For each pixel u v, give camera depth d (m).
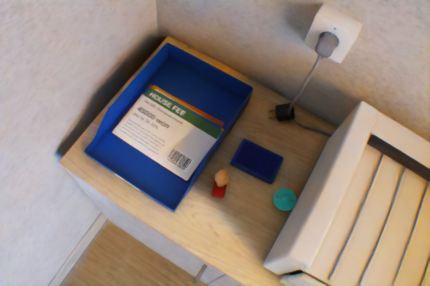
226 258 0.727
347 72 0.721
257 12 0.730
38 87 0.653
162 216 0.757
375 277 0.572
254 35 0.793
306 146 0.850
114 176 0.787
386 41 0.603
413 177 0.660
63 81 0.718
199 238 0.742
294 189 0.802
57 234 1.080
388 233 0.608
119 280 1.329
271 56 0.818
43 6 0.549
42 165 0.807
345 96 0.782
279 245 0.657
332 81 0.769
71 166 0.790
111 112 0.807
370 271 0.577
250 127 0.862
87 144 0.816
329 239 0.599
